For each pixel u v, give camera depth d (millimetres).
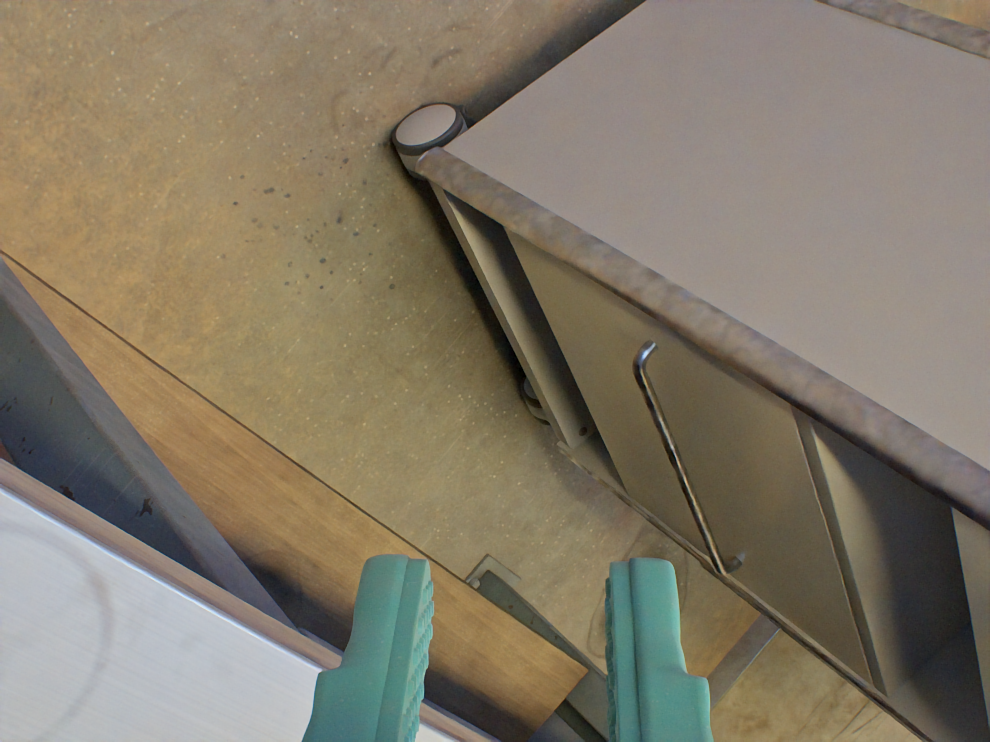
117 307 1299
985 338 918
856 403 914
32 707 332
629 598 229
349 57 1314
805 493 1058
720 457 1166
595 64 1316
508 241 1377
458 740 452
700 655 2119
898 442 880
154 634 343
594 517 1827
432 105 1372
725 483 1201
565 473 1756
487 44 1394
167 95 1229
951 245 987
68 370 728
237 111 1276
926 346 932
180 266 1318
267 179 1327
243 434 1167
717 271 1058
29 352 736
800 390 941
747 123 1169
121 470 636
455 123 1336
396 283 1472
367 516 1290
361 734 198
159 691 352
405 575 236
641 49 1306
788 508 1112
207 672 359
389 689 209
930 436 876
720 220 1097
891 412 901
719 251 1073
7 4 1111
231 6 1223
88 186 1226
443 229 1473
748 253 1059
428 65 1368
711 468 1205
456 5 1352
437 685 1455
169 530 595
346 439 1532
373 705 204
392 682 210
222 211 1316
